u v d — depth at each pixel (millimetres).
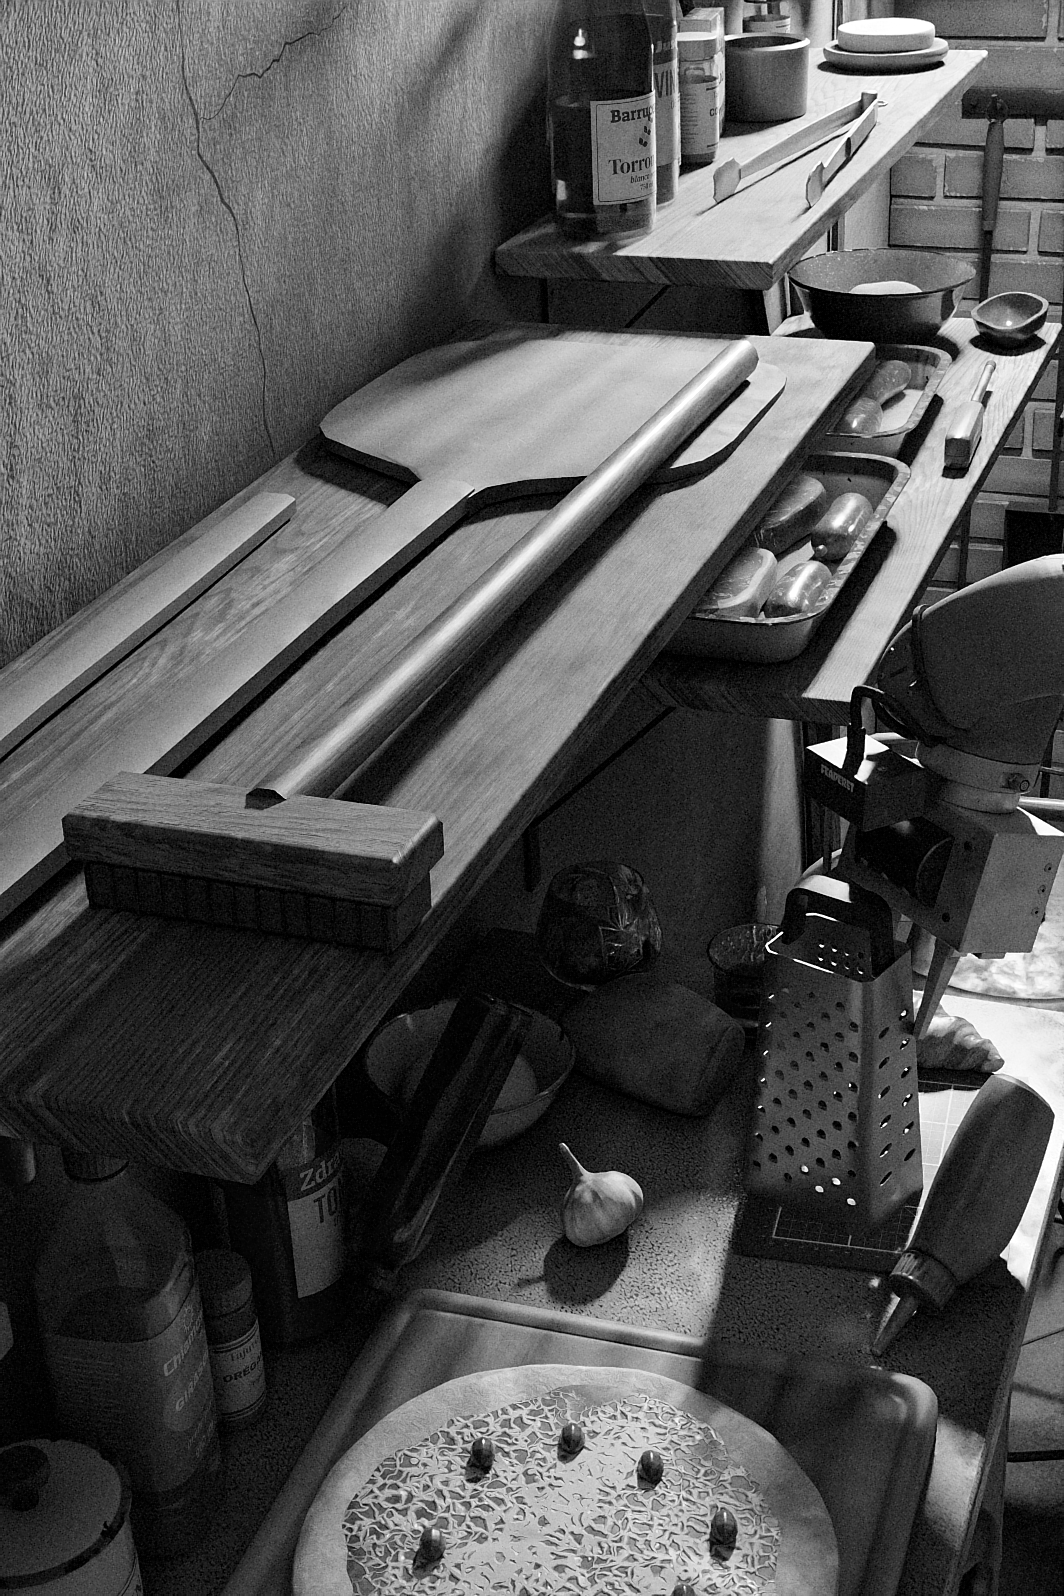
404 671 1041
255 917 916
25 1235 1275
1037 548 3225
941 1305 1426
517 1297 1484
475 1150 1613
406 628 1198
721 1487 1279
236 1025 863
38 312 1175
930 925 1449
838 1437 1327
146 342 1281
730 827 2691
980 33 2968
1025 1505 2463
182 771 1058
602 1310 1469
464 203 1693
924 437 2235
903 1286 1431
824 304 2437
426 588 1246
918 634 1382
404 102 1571
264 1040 853
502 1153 1624
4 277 1142
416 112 1592
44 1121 828
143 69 1243
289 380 1456
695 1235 1532
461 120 1669
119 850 920
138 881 929
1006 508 3184
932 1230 1433
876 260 2572
